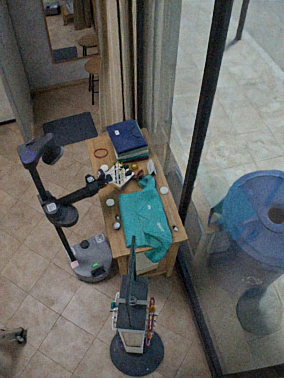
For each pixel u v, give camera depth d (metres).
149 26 2.198
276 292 2.479
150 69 2.529
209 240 2.756
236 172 3.165
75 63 3.661
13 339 2.259
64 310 2.409
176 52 2.449
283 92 3.903
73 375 2.128
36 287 2.508
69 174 3.144
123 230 1.968
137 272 2.356
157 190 2.130
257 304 2.429
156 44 2.343
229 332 2.311
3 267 2.595
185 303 2.450
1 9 2.484
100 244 2.561
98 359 2.202
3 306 2.405
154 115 2.974
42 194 1.680
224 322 2.357
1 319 2.343
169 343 2.274
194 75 4.038
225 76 4.045
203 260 2.653
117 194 2.112
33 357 2.190
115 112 2.926
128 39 2.318
